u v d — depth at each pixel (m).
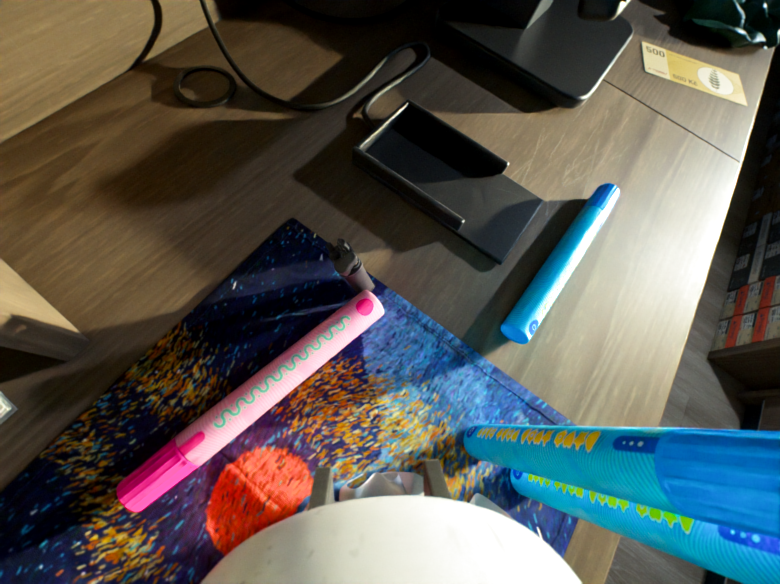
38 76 0.267
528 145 0.349
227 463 0.208
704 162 0.377
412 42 0.378
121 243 0.254
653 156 0.369
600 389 0.261
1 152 0.270
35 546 0.182
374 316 0.237
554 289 0.262
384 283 0.270
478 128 0.349
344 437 0.223
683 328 0.291
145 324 0.235
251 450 0.213
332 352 0.226
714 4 0.466
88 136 0.286
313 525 0.053
